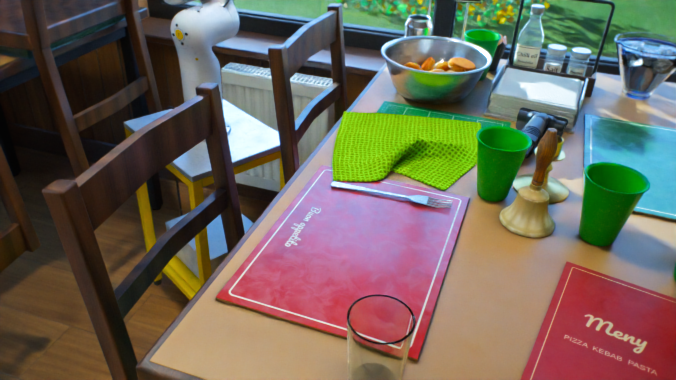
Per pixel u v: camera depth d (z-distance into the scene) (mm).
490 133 933
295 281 749
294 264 777
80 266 759
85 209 738
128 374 863
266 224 860
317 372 633
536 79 1261
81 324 1664
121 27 1702
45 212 2118
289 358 648
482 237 853
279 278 752
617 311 725
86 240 747
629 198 781
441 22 1849
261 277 753
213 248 1581
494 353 665
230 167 1076
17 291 1769
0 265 1317
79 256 748
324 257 792
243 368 634
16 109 2427
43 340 1611
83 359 1559
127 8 1636
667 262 820
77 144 1493
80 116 1497
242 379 622
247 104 1905
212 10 1339
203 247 1418
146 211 1660
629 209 798
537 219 855
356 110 1214
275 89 1216
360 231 846
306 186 944
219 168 1062
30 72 1468
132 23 1657
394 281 756
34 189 2243
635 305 735
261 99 1883
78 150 1498
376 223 864
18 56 1393
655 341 685
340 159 1030
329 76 1887
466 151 1053
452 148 1045
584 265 807
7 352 1572
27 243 1382
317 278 755
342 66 1528
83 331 1642
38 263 1880
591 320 710
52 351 1579
